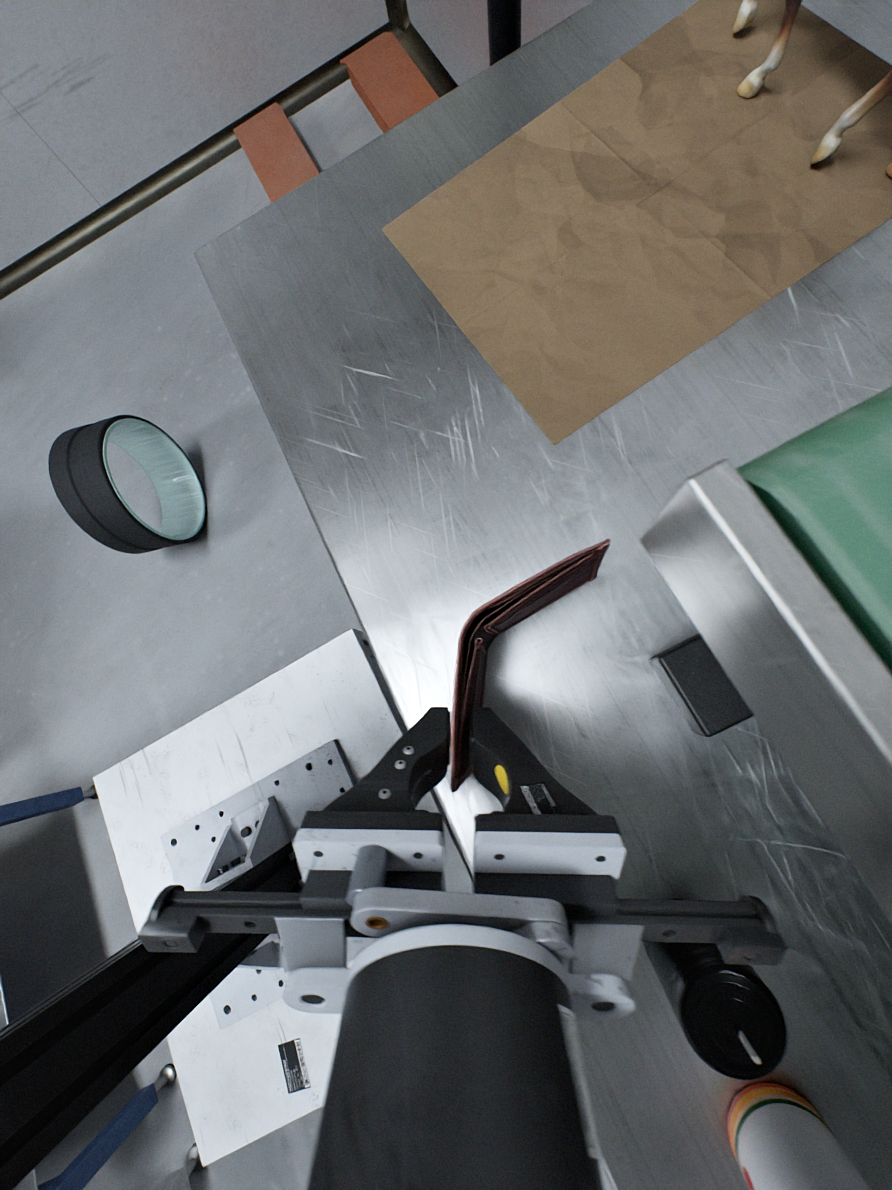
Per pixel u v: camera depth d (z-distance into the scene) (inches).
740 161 10.25
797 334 9.31
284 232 12.27
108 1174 35.87
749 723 8.15
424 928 3.80
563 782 8.50
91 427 35.65
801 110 10.22
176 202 54.91
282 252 12.15
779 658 3.61
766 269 9.67
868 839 3.72
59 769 43.33
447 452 10.20
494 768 6.56
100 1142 30.25
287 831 19.40
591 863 4.78
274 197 47.70
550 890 4.72
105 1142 30.48
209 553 44.90
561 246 10.66
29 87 44.87
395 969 3.61
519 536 9.54
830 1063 7.09
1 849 42.82
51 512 49.38
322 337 11.40
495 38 15.97
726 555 3.59
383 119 47.08
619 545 9.14
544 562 9.35
